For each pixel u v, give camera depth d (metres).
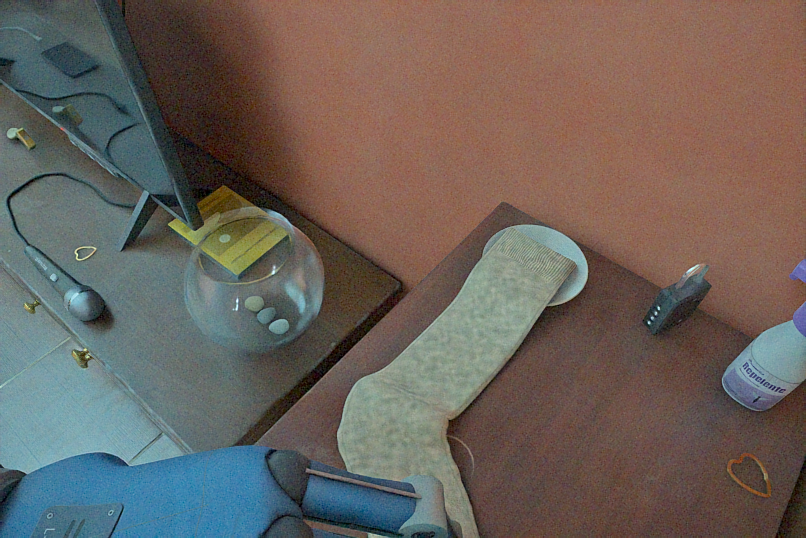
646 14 0.457
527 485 0.467
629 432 0.496
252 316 0.922
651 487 0.467
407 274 0.982
